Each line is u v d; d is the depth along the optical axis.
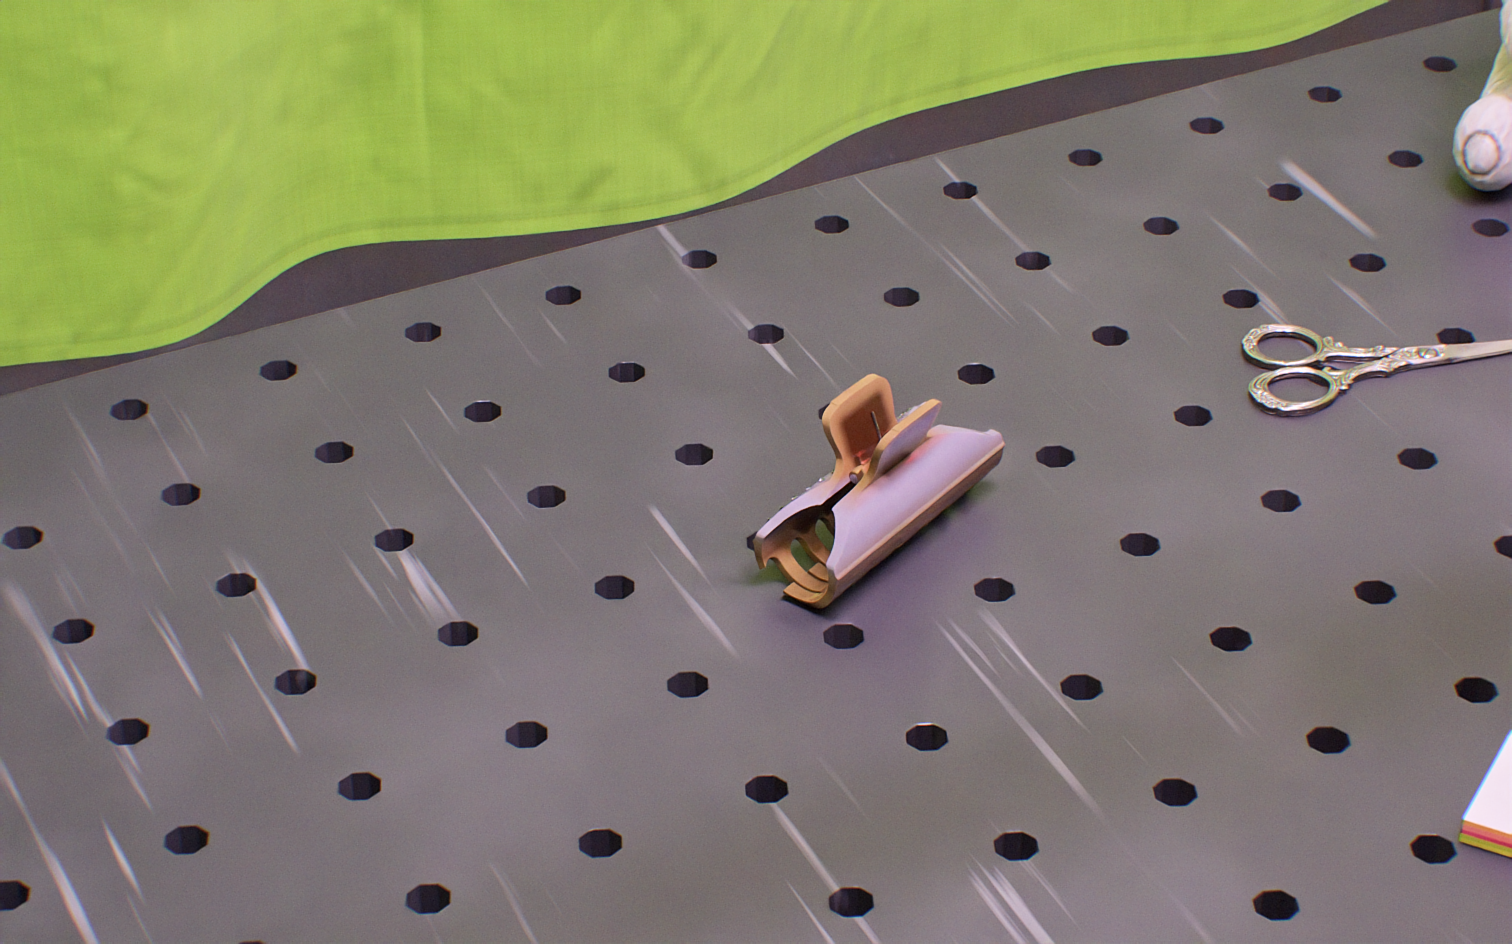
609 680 1.073
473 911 0.991
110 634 1.092
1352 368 1.201
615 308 1.238
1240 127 1.337
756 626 1.094
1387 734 1.051
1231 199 1.295
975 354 1.214
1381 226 1.280
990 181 1.306
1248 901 0.993
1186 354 1.214
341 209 1.262
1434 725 1.054
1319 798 1.028
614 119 1.259
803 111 1.306
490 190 1.266
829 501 1.122
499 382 1.202
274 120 1.224
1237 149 1.324
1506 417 1.183
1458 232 1.276
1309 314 1.233
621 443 1.173
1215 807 1.025
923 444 1.119
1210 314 1.234
